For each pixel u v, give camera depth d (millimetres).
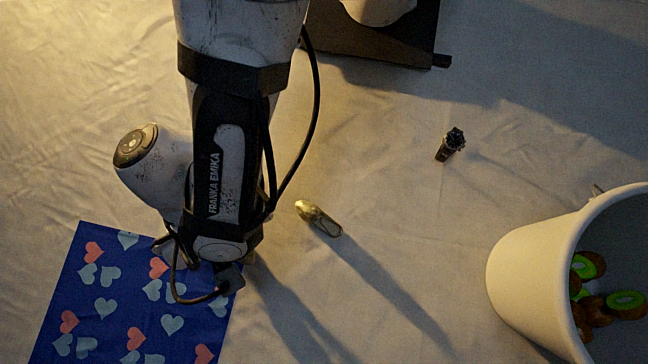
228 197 335
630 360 536
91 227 708
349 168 730
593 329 638
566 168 728
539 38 784
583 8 797
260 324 673
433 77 767
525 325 554
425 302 680
